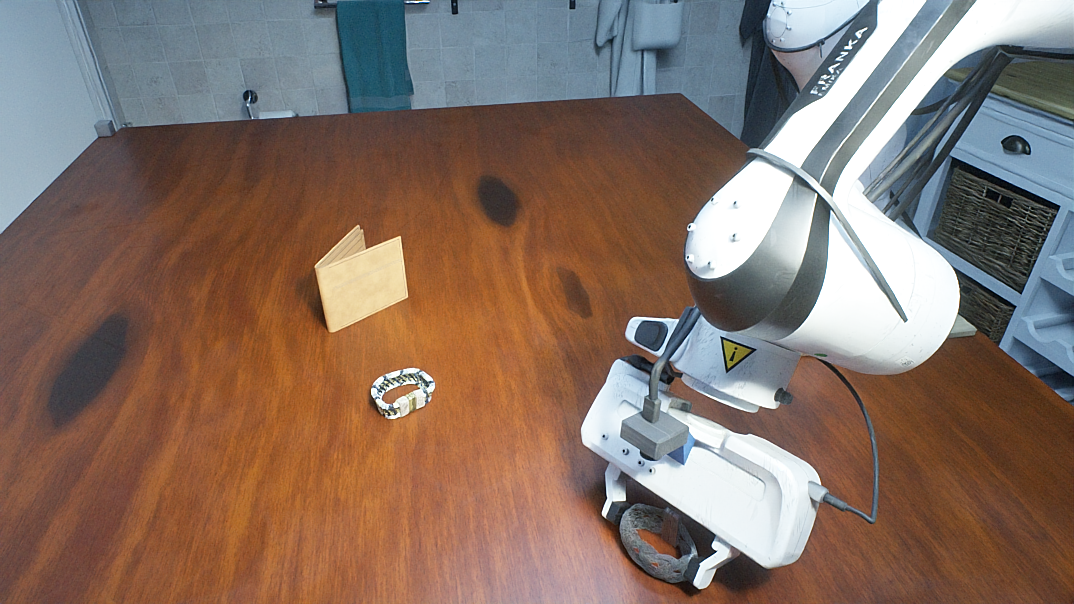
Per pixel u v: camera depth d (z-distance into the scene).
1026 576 0.563
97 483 0.655
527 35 2.292
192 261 1.012
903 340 0.421
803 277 0.375
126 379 0.785
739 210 0.394
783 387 0.521
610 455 0.590
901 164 0.476
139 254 1.031
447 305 0.907
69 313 0.899
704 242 0.408
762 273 0.379
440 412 0.734
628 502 0.630
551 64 2.356
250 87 2.228
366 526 0.610
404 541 0.596
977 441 0.691
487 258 1.012
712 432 0.538
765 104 2.407
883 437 0.697
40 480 0.658
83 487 0.651
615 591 0.554
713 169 1.287
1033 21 0.357
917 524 0.607
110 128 1.463
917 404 0.738
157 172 1.298
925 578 0.562
